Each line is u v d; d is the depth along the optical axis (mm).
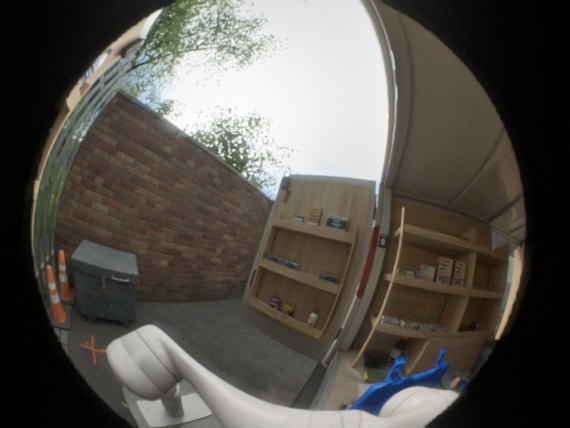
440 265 474
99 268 423
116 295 533
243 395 65
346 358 600
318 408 222
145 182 989
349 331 730
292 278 908
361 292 792
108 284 483
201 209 1648
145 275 1097
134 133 706
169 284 1372
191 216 1551
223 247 2065
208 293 1920
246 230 2418
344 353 660
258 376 795
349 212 936
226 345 1109
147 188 1025
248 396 66
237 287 2470
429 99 173
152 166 1007
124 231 869
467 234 383
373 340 698
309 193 1131
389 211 824
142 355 60
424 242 608
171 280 1395
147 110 699
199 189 1565
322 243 974
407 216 826
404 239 722
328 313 810
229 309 1937
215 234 1903
